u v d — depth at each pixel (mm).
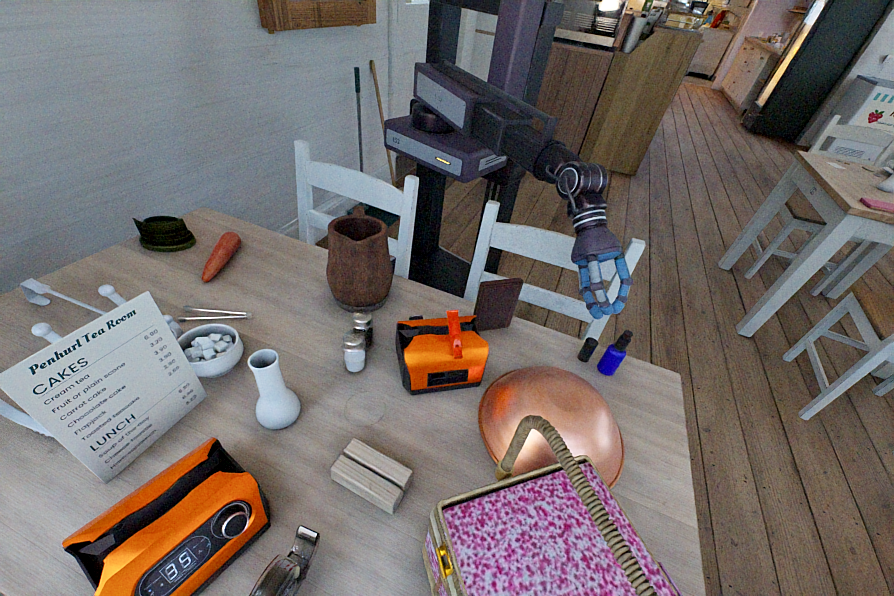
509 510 381
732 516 1327
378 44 2222
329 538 472
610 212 3070
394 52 2364
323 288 818
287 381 632
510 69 1059
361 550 466
